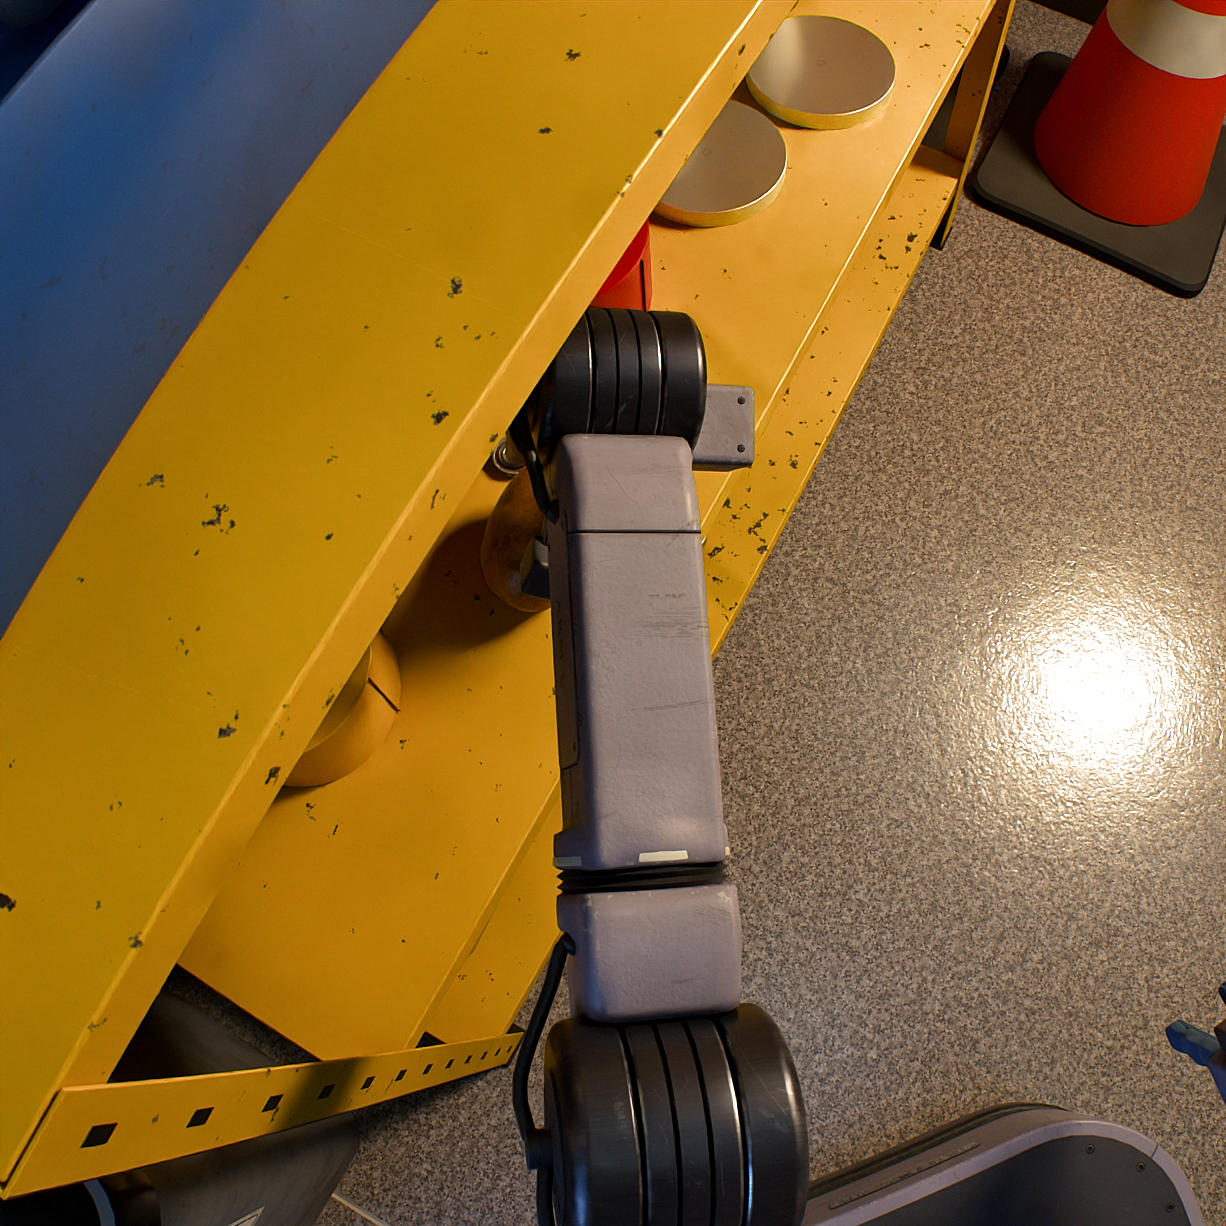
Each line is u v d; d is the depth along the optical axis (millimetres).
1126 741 1180
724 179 826
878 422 1343
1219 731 1173
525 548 684
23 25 394
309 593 310
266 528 318
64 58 239
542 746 699
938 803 1175
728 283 812
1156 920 1108
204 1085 356
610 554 429
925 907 1137
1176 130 1242
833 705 1223
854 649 1244
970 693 1215
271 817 696
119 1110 300
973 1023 1090
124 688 304
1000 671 1221
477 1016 1002
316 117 353
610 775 410
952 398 1347
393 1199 1070
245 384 337
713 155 836
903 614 1254
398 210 356
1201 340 1354
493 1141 1086
